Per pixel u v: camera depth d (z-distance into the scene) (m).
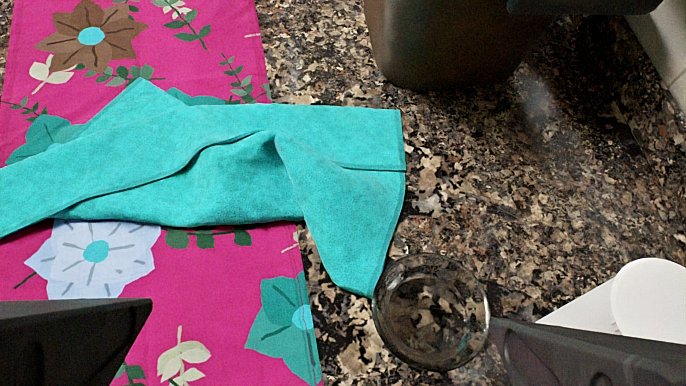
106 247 0.360
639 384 0.059
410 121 0.432
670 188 0.410
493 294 0.366
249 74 0.440
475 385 0.336
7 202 0.361
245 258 0.364
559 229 0.395
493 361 0.344
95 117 0.404
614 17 0.444
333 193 0.363
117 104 0.411
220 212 0.362
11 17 0.452
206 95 0.427
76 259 0.355
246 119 0.412
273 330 0.342
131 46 0.446
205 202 0.364
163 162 0.384
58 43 0.441
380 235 0.373
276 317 0.346
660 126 0.411
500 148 0.426
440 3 0.348
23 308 0.074
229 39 0.458
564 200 0.407
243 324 0.343
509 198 0.404
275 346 0.337
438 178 0.408
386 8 0.381
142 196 0.371
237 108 0.416
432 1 0.346
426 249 0.379
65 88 0.419
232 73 0.440
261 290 0.354
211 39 0.456
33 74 0.424
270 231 0.375
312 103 0.433
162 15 0.465
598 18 0.463
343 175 0.373
